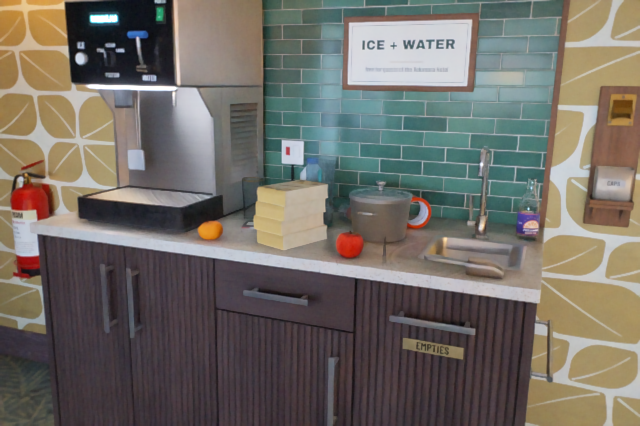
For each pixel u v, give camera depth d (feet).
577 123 5.887
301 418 5.389
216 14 5.817
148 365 5.945
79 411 6.447
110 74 5.592
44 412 8.009
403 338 4.841
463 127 6.263
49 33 8.064
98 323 6.075
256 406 5.550
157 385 5.955
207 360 5.652
